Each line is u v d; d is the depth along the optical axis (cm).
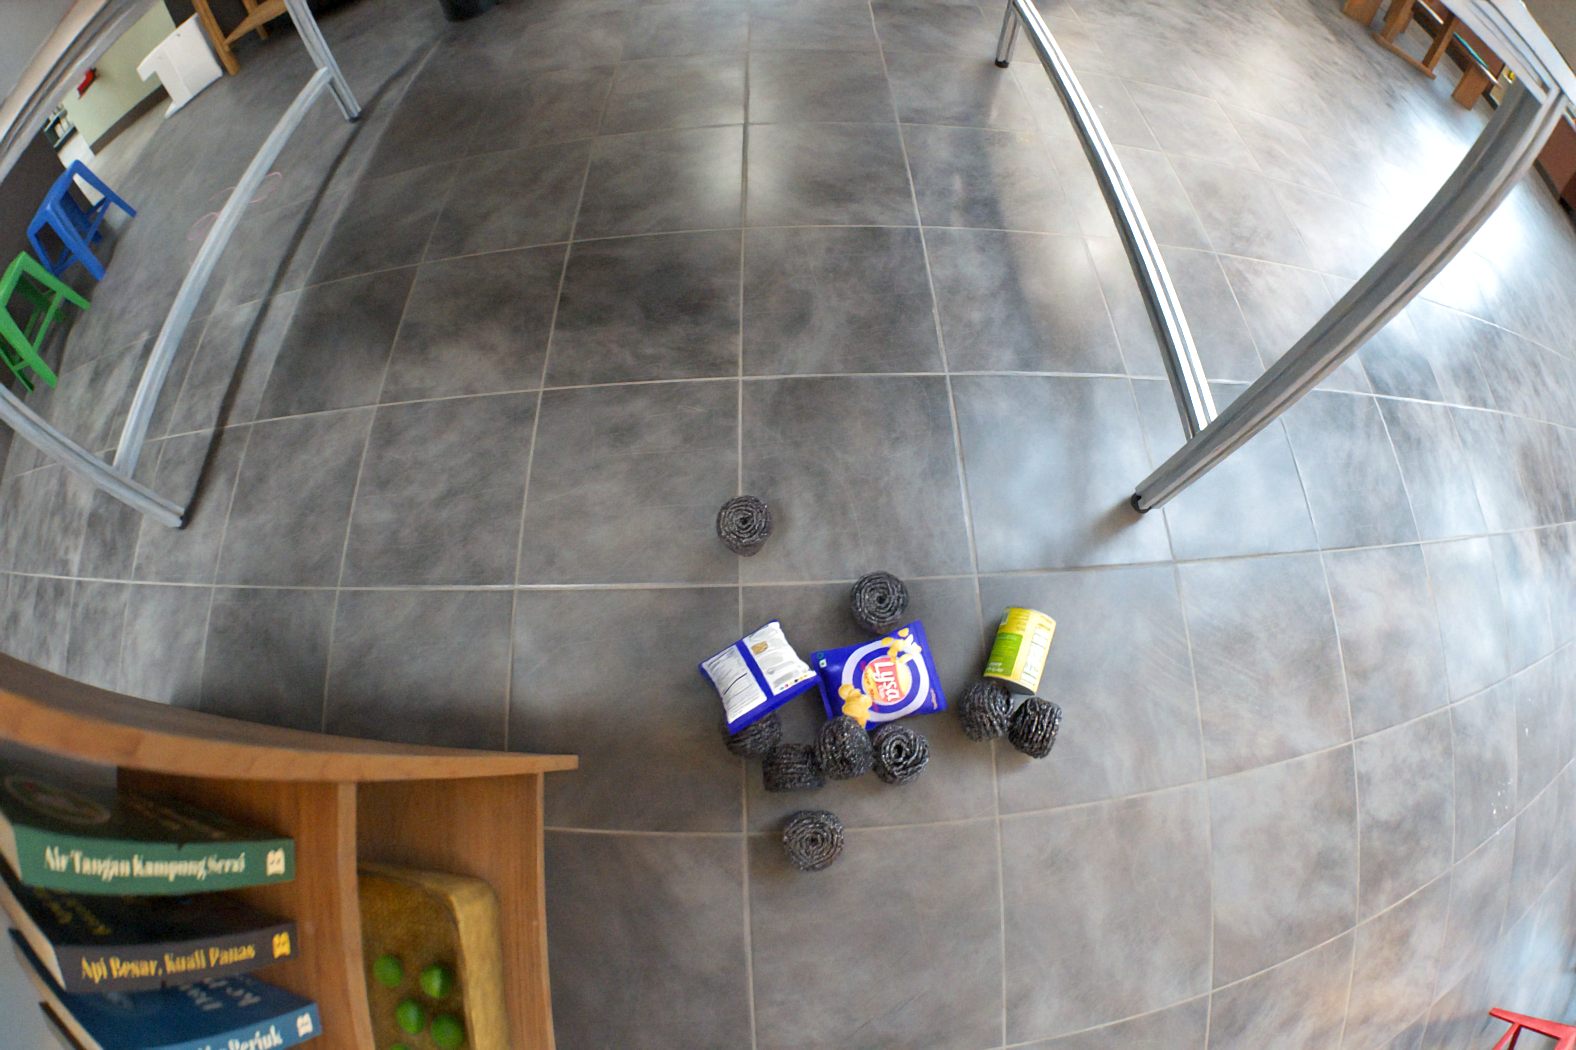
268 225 120.3
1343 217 125.0
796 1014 69.0
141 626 83.7
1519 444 102.4
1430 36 264.5
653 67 134.5
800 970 71.2
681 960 71.4
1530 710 77.6
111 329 112.6
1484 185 25.1
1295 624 87.2
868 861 76.5
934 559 91.0
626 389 100.6
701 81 131.6
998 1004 69.0
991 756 81.3
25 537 88.9
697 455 96.5
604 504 93.6
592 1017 67.8
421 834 63.6
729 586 89.4
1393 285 39.4
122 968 12.2
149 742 18.1
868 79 132.1
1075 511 93.8
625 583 89.4
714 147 122.0
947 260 110.9
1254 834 75.7
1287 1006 64.4
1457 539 92.5
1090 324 106.5
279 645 84.4
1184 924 71.6
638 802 78.8
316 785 32.9
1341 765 78.5
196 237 122.2
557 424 98.3
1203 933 70.9
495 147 124.5
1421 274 37.1
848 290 107.9
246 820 31.5
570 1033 66.7
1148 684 84.4
